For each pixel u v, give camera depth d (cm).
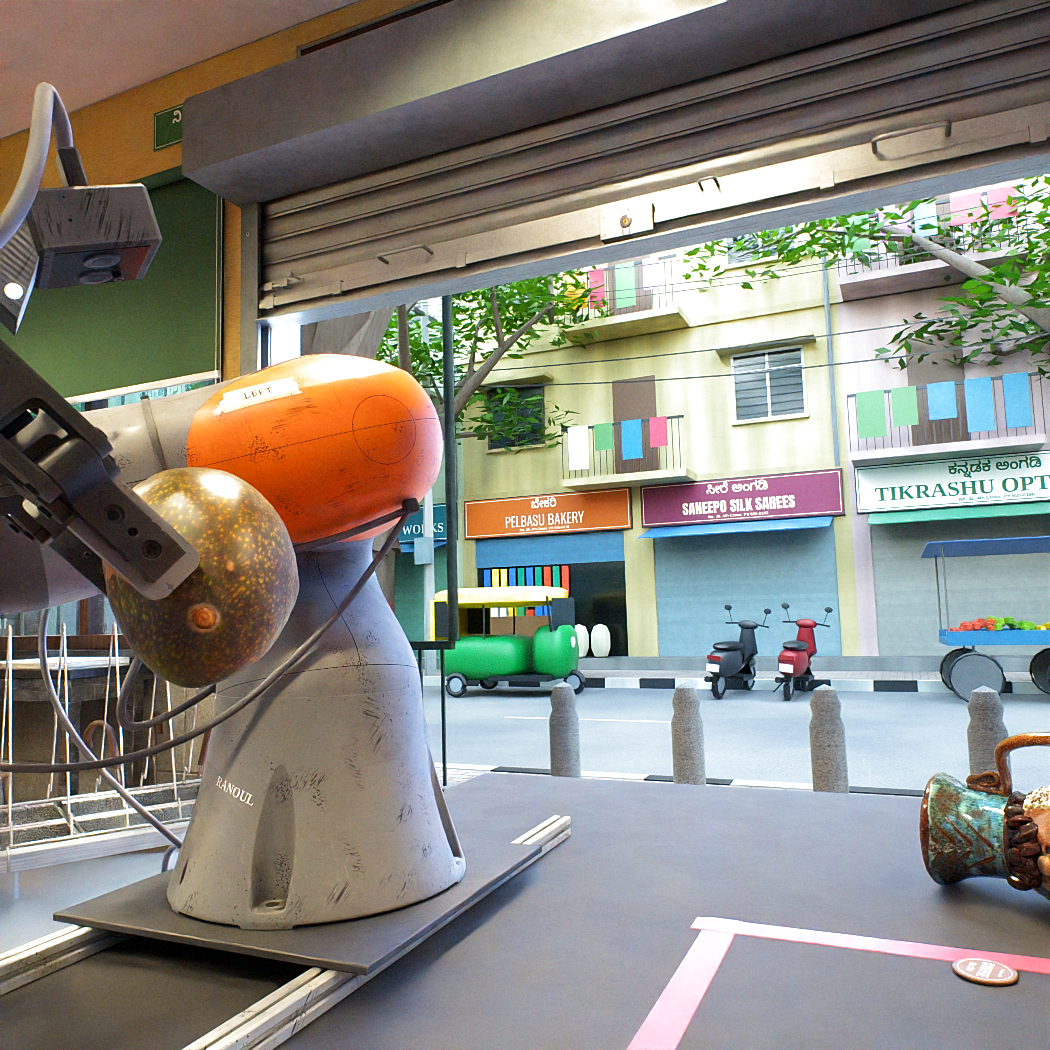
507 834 93.1
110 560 27.6
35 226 29.5
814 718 321.7
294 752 63.9
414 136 232.8
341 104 226.1
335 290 251.6
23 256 29.9
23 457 24.3
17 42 278.4
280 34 277.1
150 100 300.4
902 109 192.5
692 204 208.2
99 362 297.4
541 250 226.7
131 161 302.0
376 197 251.0
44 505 26.1
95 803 174.0
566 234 221.8
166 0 261.4
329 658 66.0
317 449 62.3
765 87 205.2
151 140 298.6
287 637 67.0
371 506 66.1
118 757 62.1
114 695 263.6
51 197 29.8
